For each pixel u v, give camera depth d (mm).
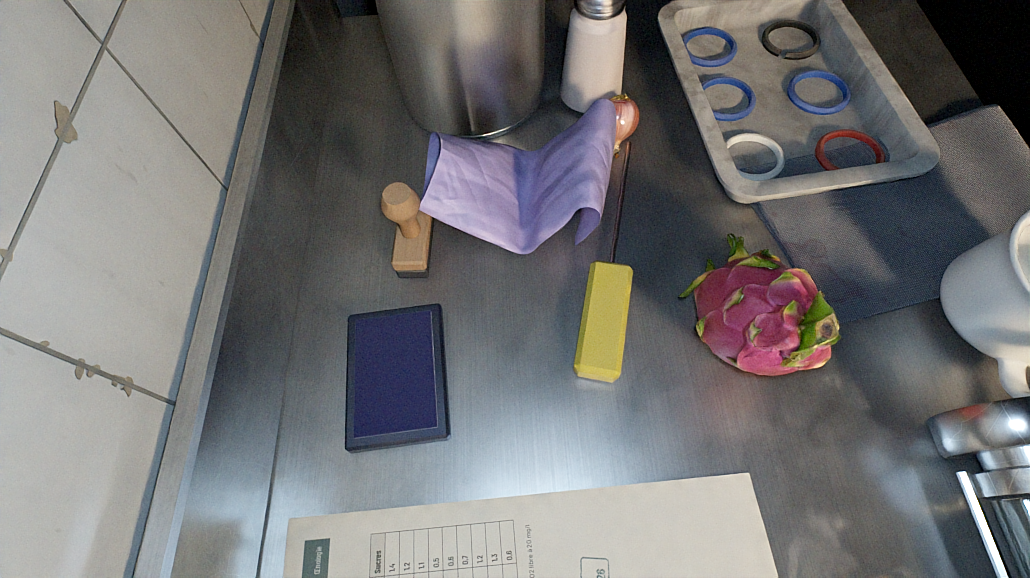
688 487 332
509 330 389
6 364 204
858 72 458
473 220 399
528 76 441
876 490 327
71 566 226
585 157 382
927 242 402
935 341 369
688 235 419
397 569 319
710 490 330
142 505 269
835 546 314
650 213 430
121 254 266
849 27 470
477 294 404
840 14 479
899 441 339
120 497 255
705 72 495
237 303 320
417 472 345
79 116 246
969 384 354
